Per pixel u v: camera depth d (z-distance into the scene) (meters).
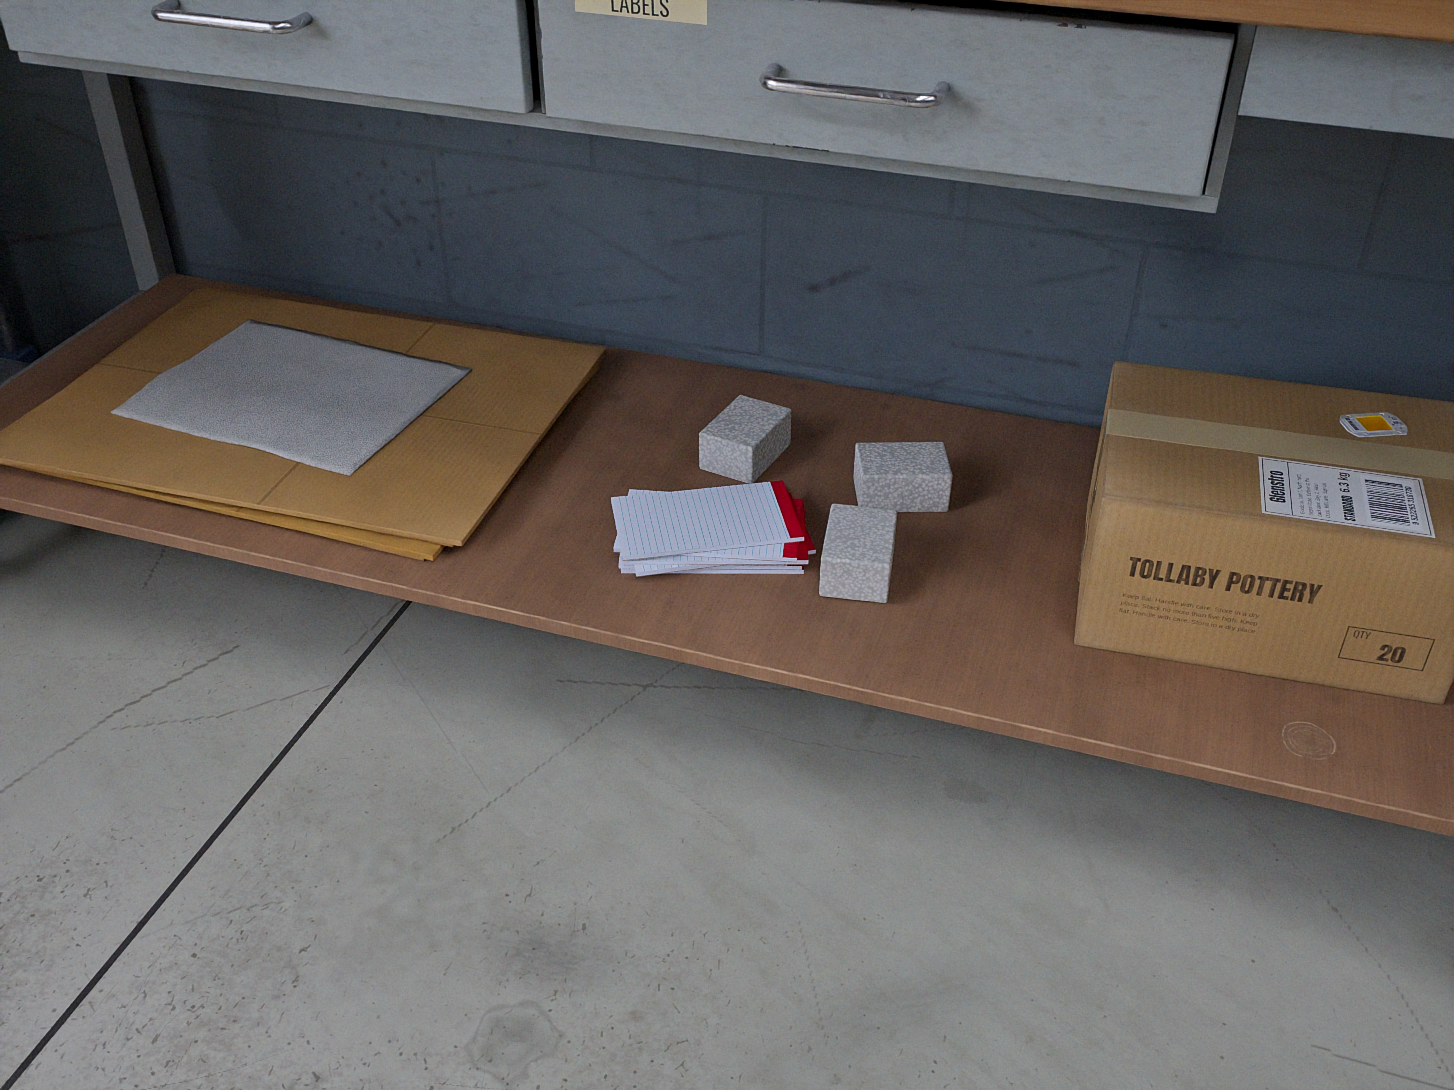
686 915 1.398
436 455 1.616
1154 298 1.630
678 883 1.430
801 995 1.323
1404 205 1.486
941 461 1.568
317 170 1.905
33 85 1.978
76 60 1.211
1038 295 1.674
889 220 1.681
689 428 1.718
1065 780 1.547
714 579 1.477
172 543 1.545
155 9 1.096
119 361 1.790
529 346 1.825
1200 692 1.338
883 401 1.770
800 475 1.635
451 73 1.080
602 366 1.840
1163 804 1.518
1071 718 1.309
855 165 1.038
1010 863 1.452
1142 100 0.928
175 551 1.879
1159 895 1.419
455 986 1.330
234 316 1.890
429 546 1.499
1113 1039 1.286
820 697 1.653
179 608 1.783
